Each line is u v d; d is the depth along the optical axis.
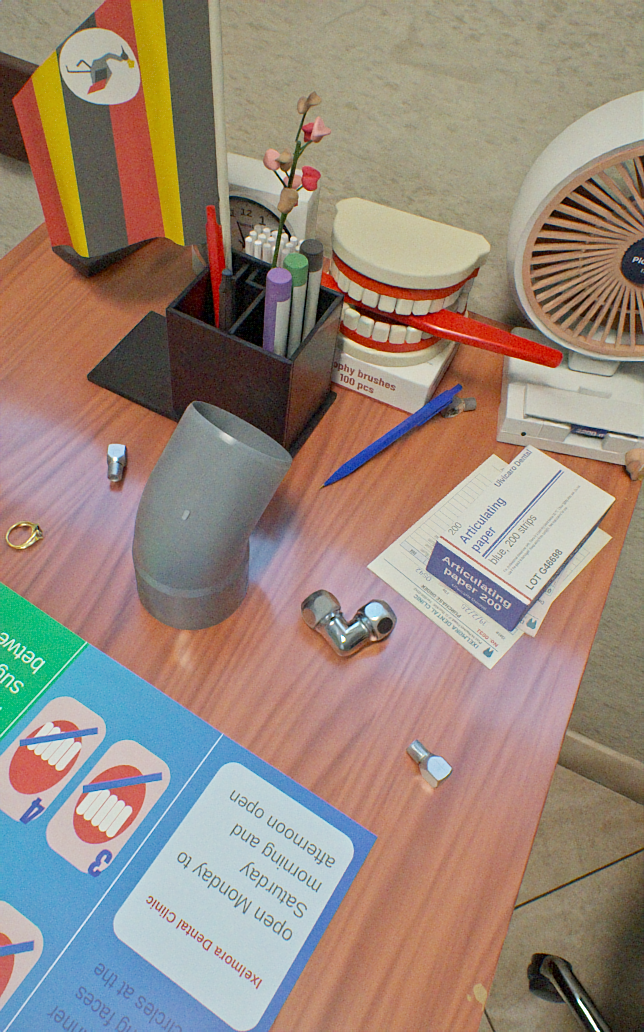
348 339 0.632
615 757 1.187
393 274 0.572
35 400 0.636
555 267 0.579
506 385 0.653
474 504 0.560
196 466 0.457
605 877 1.188
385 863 0.462
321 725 0.504
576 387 0.646
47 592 0.542
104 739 0.488
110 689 0.506
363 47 0.627
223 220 0.563
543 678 0.534
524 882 1.175
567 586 0.576
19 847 0.451
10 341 0.669
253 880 0.448
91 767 0.478
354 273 0.591
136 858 0.453
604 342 0.621
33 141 0.591
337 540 0.583
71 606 0.537
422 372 0.635
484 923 0.448
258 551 0.572
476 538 0.544
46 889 0.441
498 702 0.522
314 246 0.543
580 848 1.208
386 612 0.524
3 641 0.516
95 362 0.664
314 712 0.508
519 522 0.554
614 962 1.126
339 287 0.610
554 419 0.617
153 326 0.682
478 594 0.546
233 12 0.653
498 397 0.676
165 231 0.607
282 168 0.492
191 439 0.459
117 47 0.514
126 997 0.414
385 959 0.435
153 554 0.481
